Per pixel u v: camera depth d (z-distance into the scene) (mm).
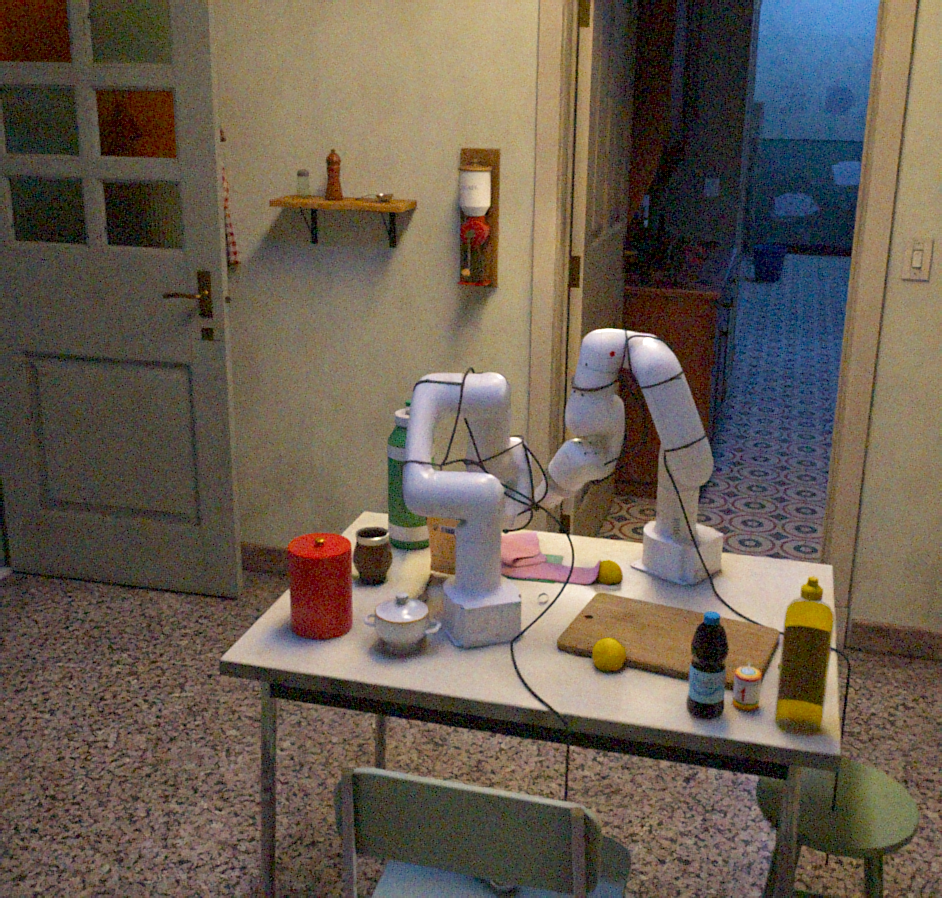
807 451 5442
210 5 3379
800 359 7086
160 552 3928
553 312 3579
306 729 3175
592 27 3483
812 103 10439
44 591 3966
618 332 2204
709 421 4862
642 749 1863
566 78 3413
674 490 2275
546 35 3354
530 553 2392
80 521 3968
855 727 3210
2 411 3918
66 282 3724
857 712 3283
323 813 2826
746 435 5662
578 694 1885
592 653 1969
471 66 3453
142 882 2586
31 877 2598
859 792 2151
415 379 3779
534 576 2295
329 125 3620
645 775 2987
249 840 2727
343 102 3588
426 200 3603
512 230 3557
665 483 2282
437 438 3816
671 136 4486
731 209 5539
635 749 1867
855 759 3064
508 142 3486
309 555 2011
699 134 5483
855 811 2097
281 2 3553
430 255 3649
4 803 2852
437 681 1920
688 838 2749
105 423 3842
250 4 3580
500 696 1877
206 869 2629
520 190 3516
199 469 3802
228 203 3783
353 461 3922
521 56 3406
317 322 3816
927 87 3143
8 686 3374
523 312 3620
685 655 1973
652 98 4380
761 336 7655
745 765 1823
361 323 3775
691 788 2936
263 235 3782
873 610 3585
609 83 3866
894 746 3123
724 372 5667
